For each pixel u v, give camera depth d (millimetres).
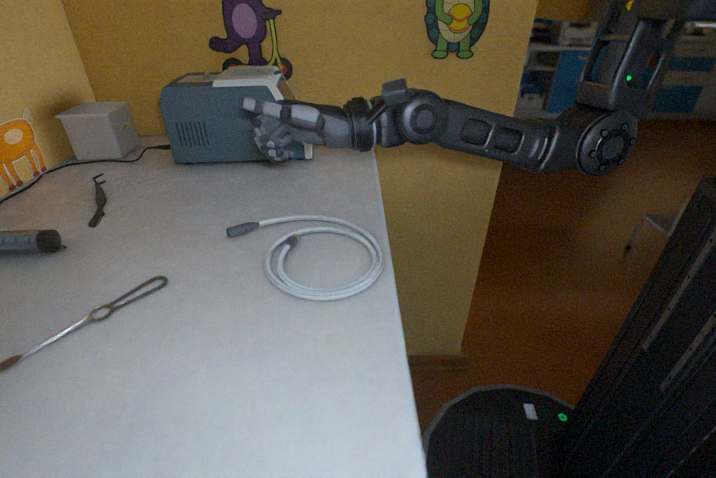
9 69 605
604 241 2035
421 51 784
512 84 825
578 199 2460
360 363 326
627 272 1803
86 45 761
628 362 619
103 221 530
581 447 738
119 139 729
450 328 1256
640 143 3439
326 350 338
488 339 1451
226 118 662
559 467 812
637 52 428
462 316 1225
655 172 2858
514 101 845
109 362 324
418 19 751
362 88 824
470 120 458
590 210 2333
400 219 1014
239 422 279
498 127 456
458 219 1018
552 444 863
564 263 1866
